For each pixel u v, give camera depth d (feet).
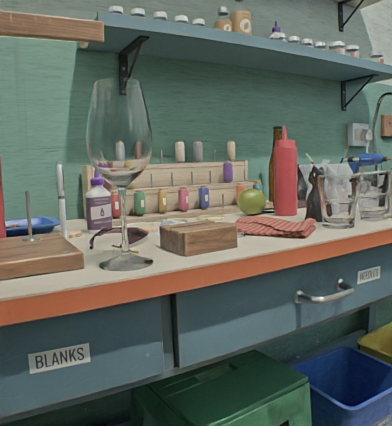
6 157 2.783
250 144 3.896
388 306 5.421
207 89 3.596
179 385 2.407
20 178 2.848
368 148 4.864
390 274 2.367
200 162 3.446
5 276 1.380
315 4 4.215
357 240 2.016
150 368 1.561
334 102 4.475
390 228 2.171
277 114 4.044
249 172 3.918
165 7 3.312
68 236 2.233
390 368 3.203
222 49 3.156
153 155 3.382
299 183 3.879
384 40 4.901
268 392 2.282
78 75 2.997
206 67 3.571
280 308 1.897
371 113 4.848
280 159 2.780
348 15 4.508
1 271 1.371
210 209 3.100
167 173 3.218
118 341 1.481
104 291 1.342
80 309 1.303
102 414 3.327
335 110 4.493
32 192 2.901
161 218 2.817
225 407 2.152
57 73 2.913
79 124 3.038
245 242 1.957
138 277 1.406
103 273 1.465
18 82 2.775
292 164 2.772
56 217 3.009
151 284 1.431
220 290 1.703
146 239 2.131
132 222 2.708
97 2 3.011
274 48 3.180
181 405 2.187
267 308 1.853
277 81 4.011
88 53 3.018
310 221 2.102
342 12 4.427
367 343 3.835
